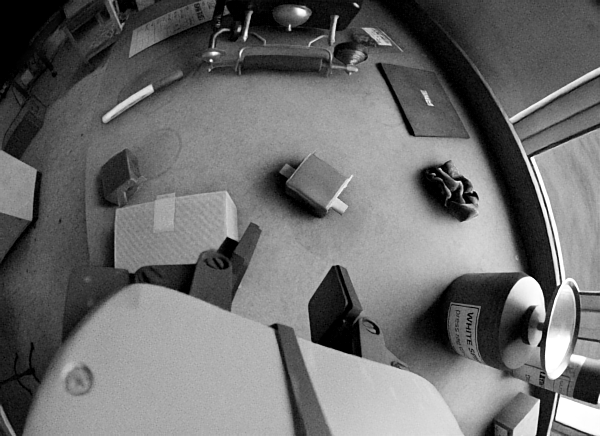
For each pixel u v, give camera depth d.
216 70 0.233
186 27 0.214
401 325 0.273
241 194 0.240
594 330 0.283
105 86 0.184
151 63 0.206
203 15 0.221
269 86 0.249
